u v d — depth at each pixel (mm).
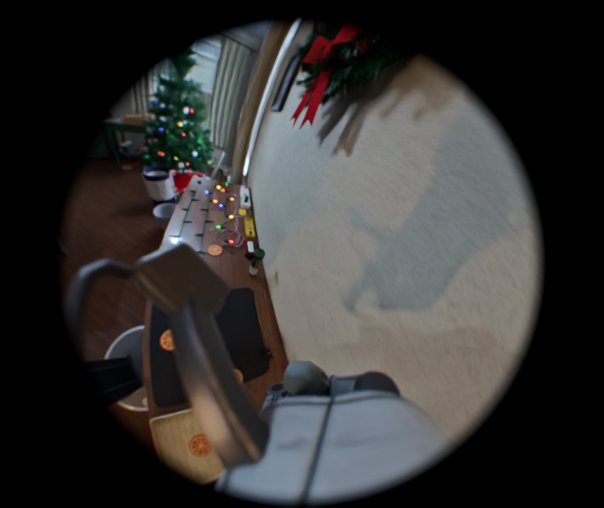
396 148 101
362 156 138
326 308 217
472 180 53
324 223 214
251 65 858
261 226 570
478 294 57
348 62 73
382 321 131
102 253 538
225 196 672
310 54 90
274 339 394
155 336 218
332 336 204
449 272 77
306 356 278
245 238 578
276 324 429
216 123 1390
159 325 237
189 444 116
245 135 692
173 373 198
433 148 71
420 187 91
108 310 445
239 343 331
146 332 210
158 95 454
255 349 344
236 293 415
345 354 177
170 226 397
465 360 56
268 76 419
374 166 127
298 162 277
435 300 86
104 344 341
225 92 1070
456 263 72
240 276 461
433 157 74
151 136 741
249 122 624
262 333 386
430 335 86
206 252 435
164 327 243
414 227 101
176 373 202
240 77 926
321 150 204
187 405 174
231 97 1169
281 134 368
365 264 152
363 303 155
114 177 801
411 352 99
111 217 674
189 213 478
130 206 847
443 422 51
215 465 107
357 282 163
